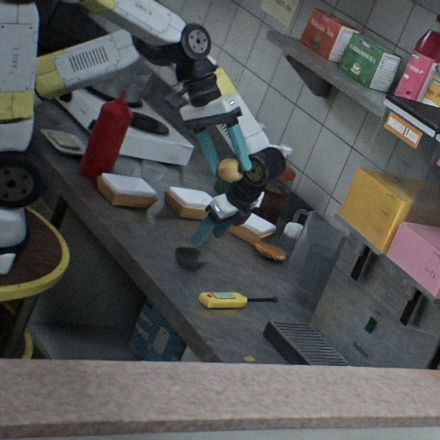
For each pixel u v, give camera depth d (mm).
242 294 2482
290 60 2907
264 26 3298
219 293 2375
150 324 2880
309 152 3061
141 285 2385
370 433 1470
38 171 2033
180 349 2822
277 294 2568
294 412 1358
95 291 2941
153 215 2715
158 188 2916
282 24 3235
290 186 3102
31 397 1157
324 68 2694
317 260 2905
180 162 3143
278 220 3082
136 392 1249
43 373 1209
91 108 3109
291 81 3166
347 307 2317
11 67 1937
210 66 2128
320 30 2847
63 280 2866
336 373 1513
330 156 2993
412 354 2161
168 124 3247
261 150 2349
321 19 2851
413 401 1533
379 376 1563
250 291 2518
